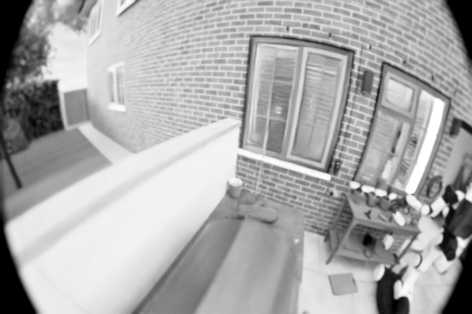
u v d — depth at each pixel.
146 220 0.413
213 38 1.615
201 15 1.564
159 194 0.462
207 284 0.313
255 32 1.409
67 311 0.115
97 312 0.199
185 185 0.606
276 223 0.894
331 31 1.090
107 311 0.233
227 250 0.416
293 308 0.422
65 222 0.158
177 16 1.692
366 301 0.883
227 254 0.403
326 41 1.149
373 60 0.985
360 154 1.322
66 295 0.128
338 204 1.590
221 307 0.252
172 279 0.349
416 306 0.536
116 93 3.021
